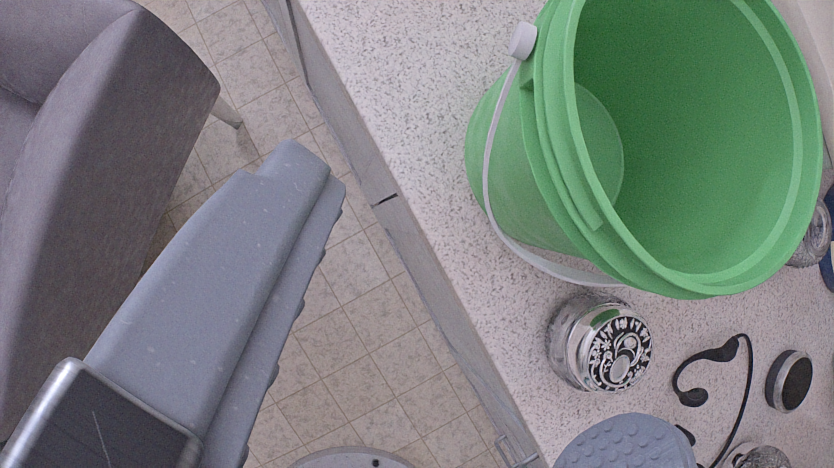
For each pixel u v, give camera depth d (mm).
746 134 244
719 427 414
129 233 753
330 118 1016
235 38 1198
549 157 185
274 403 1232
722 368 411
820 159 190
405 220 640
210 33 1186
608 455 95
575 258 381
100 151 547
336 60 350
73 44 508
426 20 360
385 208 816
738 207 240
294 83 1226
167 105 686
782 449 436
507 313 373
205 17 1182
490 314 371
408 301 1282
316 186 55
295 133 1230
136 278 873
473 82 366
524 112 202
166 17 1164
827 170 436
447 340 1139
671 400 401
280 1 690
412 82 359
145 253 877
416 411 1291
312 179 55
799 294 429
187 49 663
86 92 483
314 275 1244
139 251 836
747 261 200
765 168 228
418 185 361
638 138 358
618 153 382
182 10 1171
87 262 625
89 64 485
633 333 315
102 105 506
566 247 260
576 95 375
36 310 511
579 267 382
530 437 401
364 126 366
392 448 1283
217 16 1188
